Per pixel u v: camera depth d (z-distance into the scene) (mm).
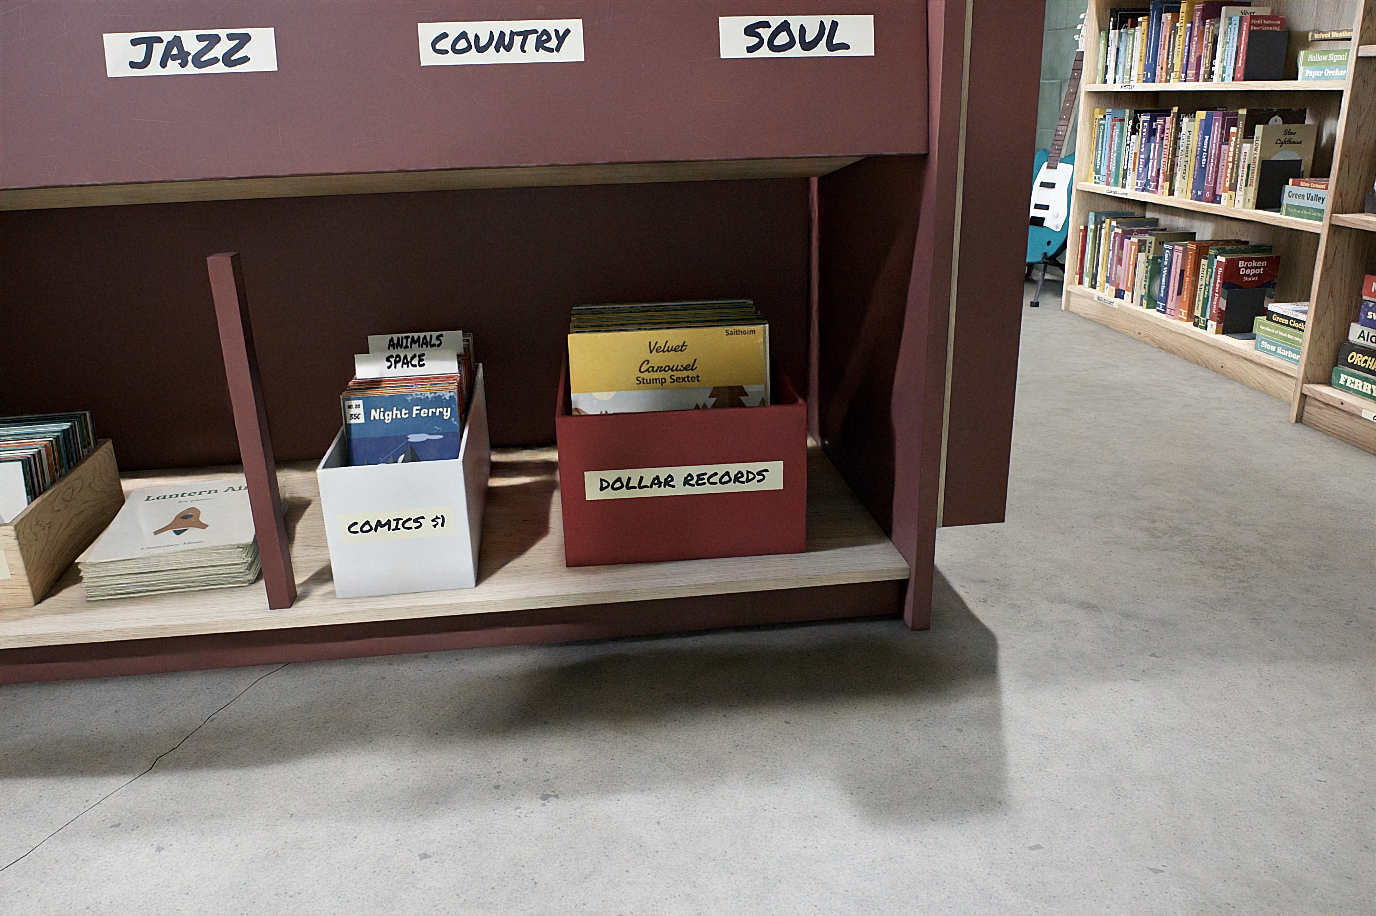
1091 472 2139
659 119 1275
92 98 1191
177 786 1214
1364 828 1090
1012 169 1337
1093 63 3416
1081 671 1410
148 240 1863
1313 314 2326
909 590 1526
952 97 1277
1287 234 2895
